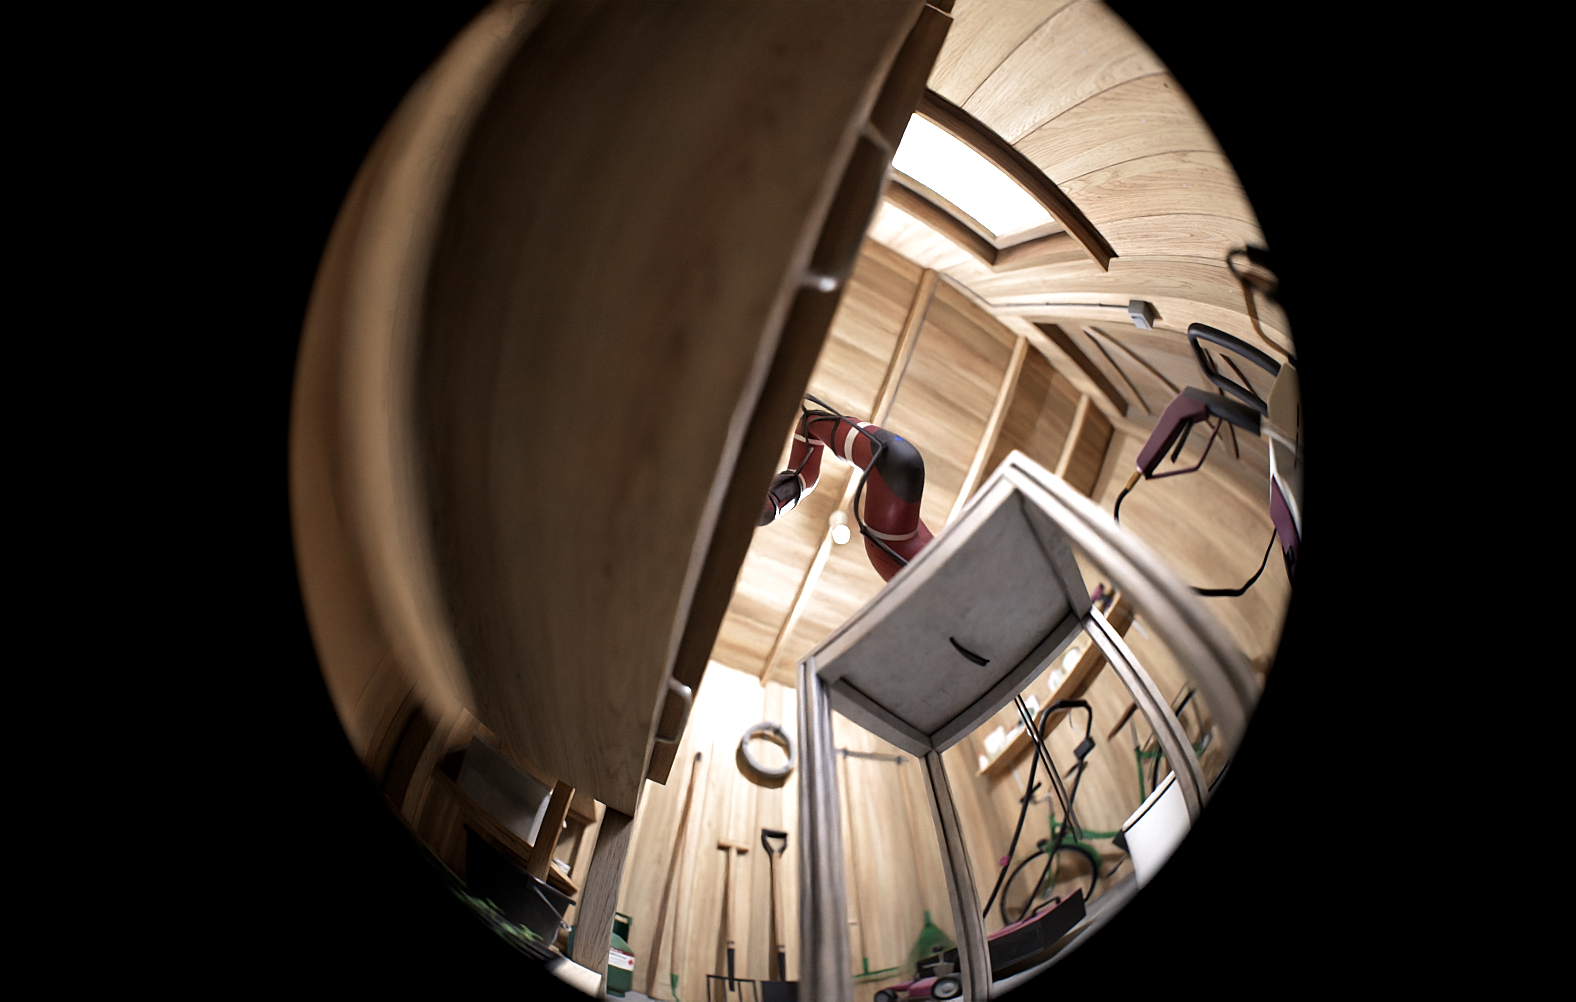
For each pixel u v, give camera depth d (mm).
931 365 1787
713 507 307
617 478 279
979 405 1841
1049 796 1054
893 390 1743
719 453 274
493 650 355
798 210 225
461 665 381
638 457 275
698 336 250
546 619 327
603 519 290
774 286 241
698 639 509
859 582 2054
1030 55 230
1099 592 1542
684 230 227
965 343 1763
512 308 235
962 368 1793
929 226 1160
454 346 239
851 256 303
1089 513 299
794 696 2168
